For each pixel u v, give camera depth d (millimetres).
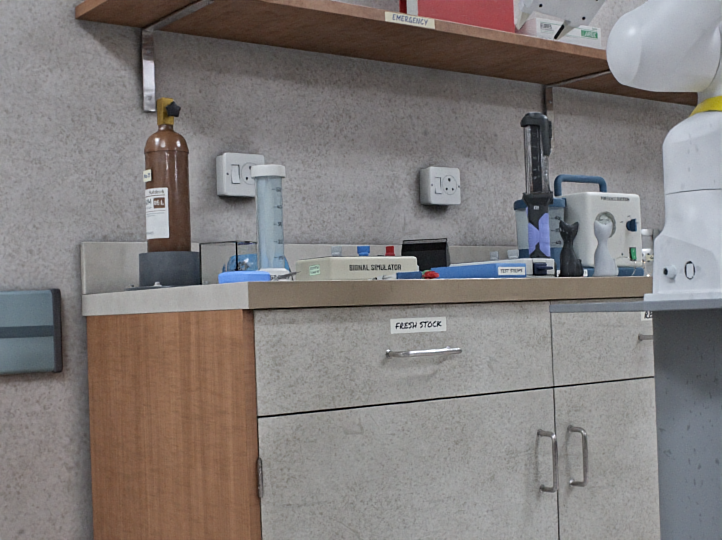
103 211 2112
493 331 1919
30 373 2012
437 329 1840
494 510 1904
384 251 2502
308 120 2415
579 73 2740
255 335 1624
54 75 2063
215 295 1673
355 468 1725
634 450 2138
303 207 2397
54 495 2029
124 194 2141
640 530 2140
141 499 1883
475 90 2726
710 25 1372
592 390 2070
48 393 2031
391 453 1770
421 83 2619
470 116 2712
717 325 1380
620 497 2107
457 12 2436
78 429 2063
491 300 1892
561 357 2022
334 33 2266
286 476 1647
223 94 2286
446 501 1837
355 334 1736
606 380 2096
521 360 1958
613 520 2092
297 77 2401
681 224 1419
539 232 2267
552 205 2404
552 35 2564
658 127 3164
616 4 3073
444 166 2653
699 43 1391
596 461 2069
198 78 2251
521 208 2425
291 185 2380
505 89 2790
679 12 1380
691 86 1443
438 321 1842
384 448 1762
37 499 2009
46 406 2027
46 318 2012
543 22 2549
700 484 1387
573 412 2036
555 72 2720
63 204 2064
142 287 1946
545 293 1974
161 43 2203
